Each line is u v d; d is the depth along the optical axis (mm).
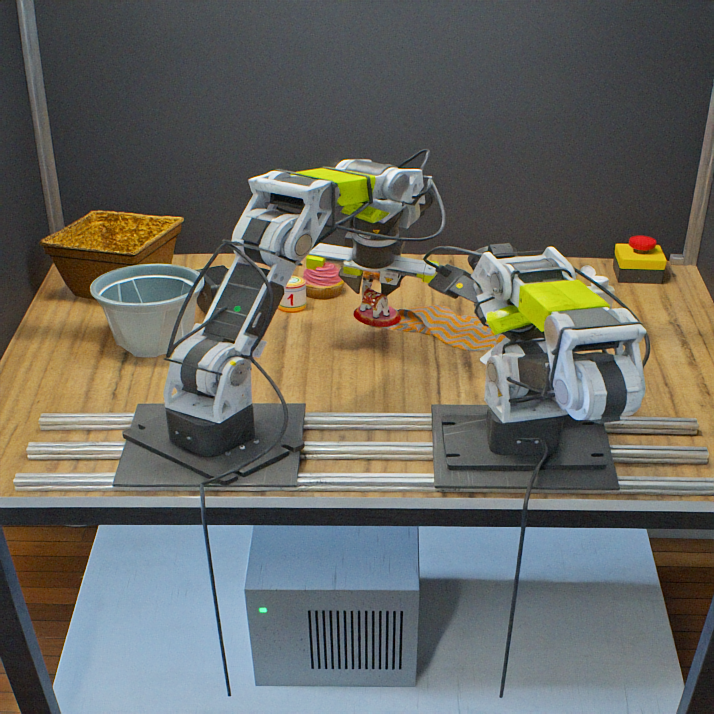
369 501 1581
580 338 1307
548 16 1774
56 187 1980
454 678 2176
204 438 1555
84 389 1761
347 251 1746
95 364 1816
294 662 2100
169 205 2031
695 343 1906
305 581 1974
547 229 2085
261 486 1553
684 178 2004
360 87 1869
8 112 1746
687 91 1876
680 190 2023
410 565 2010
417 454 1636
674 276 2088
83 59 1810
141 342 1806
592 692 2158
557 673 2192
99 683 2143
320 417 1679
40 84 1823
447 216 2062
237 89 1865
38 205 1959
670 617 2638
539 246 2112
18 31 1740
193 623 2266
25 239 1903
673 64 1838
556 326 1323
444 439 1620
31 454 1621
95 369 1805
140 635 2238
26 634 1800
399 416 1689
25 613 1794
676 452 1638
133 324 1776
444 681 2170
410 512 1610
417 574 1994
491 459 1588
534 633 2269
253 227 1465
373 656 2090
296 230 1469
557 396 1372
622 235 2094
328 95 1878
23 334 1886
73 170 1970
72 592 2652
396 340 1884
